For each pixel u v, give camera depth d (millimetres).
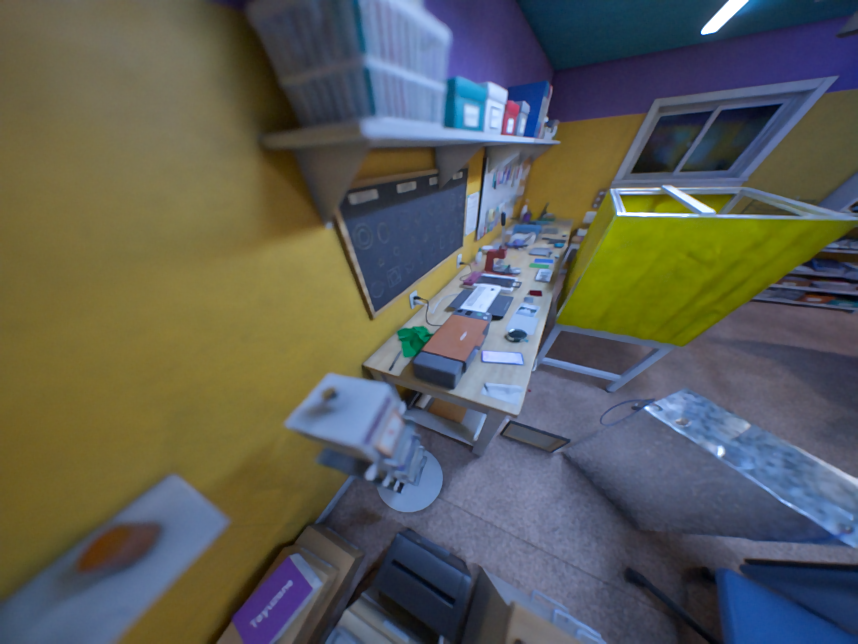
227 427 570
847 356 1846
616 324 1258
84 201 295
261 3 319
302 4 328
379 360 1008
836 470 634
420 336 1054
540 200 2805
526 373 899
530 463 1357
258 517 777
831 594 555
